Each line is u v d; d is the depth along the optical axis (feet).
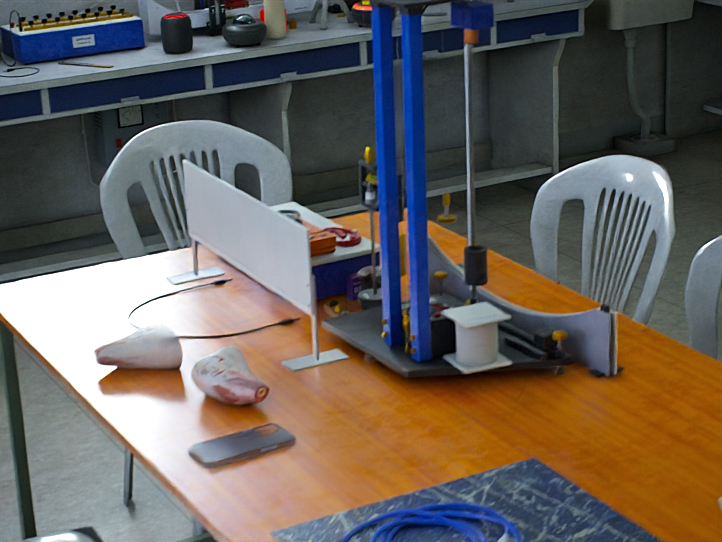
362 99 20.629
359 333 9.372
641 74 22.524
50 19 18.042
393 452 8.128
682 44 22.558
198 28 18.876
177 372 9.207
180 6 19.196
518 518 7.424
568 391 8.729
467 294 9.848
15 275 17.568
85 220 19.219
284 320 9.813
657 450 8.022
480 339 8.751
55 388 15.567
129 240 12.591
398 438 8.276
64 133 18.952
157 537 12.729
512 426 8.351
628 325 9.574
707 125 23.135
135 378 9.153
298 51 18.189
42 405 15.206
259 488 7.826
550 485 7.713
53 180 19.040
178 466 8.087
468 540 7.254
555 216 11.928
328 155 20.615
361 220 11.675
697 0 21.533
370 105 20.704
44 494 13.503
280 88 18.372
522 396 8.694
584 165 11.802
